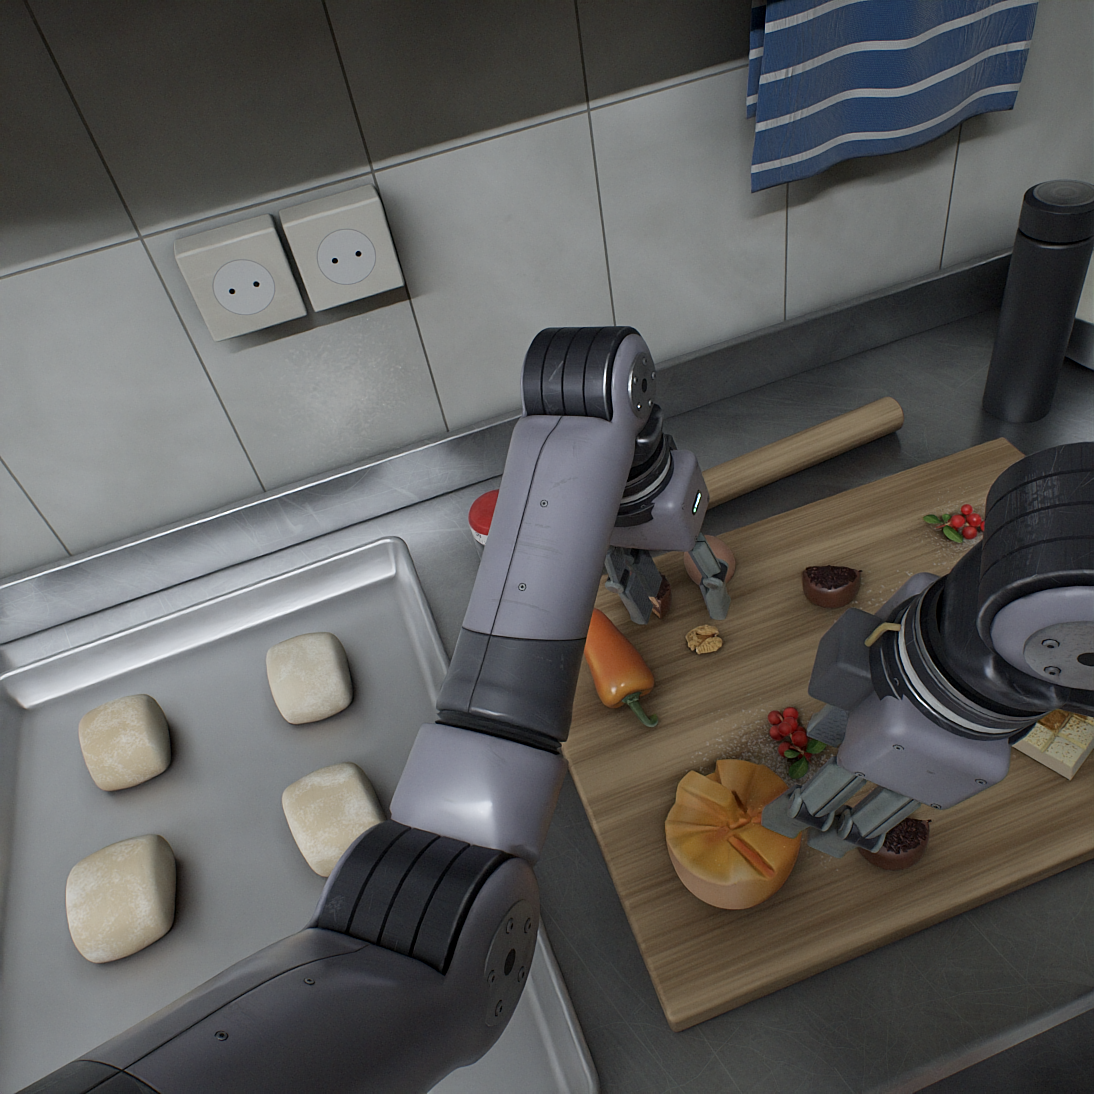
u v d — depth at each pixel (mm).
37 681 873
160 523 944
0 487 864
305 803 700
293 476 961
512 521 497
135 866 683
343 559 915
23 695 874
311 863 688
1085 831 624
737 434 1017
